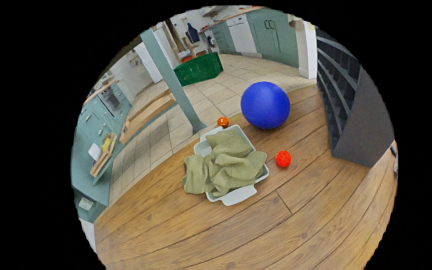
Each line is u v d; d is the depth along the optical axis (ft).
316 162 1.724
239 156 1.846
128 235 1.825
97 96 2.710
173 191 2.081
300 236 1.313
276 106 1.635
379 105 0.568
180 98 1.932
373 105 0.637
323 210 1.375
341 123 1.379
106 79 4.234
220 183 1.578
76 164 1.453
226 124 2.400
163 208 1.964
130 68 6.180
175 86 1.717
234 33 4.101
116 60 1.213
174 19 4.330
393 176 1.008
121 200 2.353
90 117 2.317
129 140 2.111
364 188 1.257
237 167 1.645
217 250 1.470
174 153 2.538
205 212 1.777
